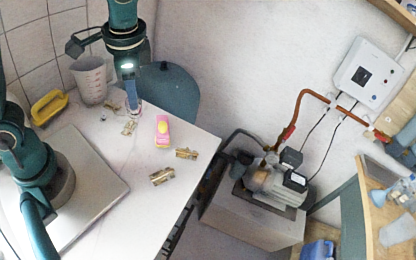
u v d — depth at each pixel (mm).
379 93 567
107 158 445
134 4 191
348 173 960
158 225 364
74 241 280
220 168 1432
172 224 374
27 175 230
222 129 1177
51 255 100
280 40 724
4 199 252
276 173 920
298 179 864
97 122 519
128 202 382
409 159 601
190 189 447
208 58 920
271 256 1097
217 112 1111
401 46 478
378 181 704
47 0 333
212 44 864
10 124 179
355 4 494
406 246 446
